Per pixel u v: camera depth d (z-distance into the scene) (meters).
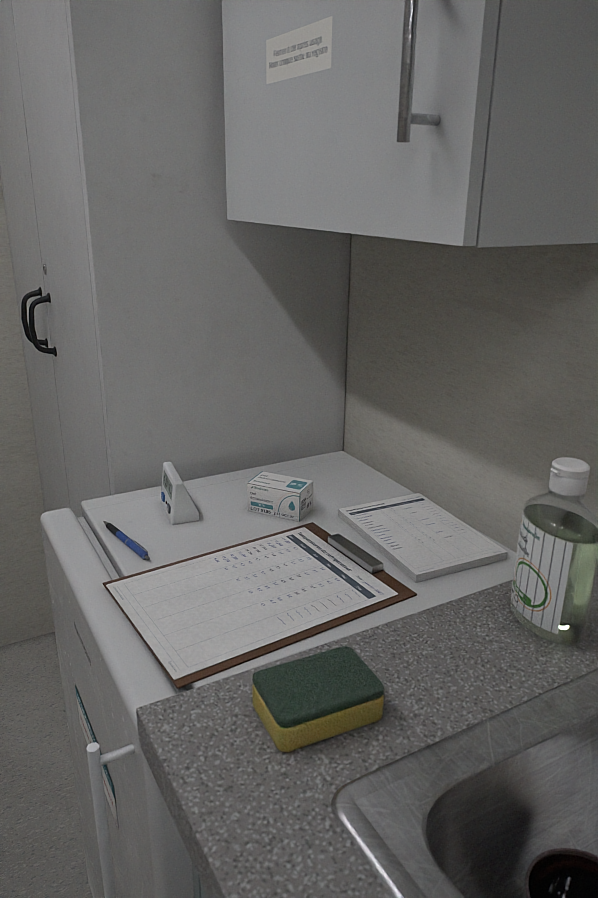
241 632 0.775
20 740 1.756
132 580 0.874
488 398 1.006
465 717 0.577
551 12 0.603
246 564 0.914
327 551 0.949
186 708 0.583
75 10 0.925
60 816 1.546
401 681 0.618
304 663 0.589
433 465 1.143
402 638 0.677
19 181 1.485
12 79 1.363
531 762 0.552
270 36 0.873
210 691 0.602
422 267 1.087
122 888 0.930
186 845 0.500
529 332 0.919
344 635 0.779
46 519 1.051
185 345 1.150
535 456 0.946
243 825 0.477
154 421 1.166
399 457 1.224
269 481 1.061
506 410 0.979
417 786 0.507
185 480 1.230
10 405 1.902
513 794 0.551
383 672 0.629
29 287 1.601
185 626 0.784
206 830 0.473
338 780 0.514
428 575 0.890
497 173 0.629
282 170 0.902
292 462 1.265
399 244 1.127
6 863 1.438
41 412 1.760
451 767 0.524
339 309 1.275
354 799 0.495
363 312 1.248
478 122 0.603
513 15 0.585
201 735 0.554
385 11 0.677
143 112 1.006
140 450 1.170
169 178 1.053
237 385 1.221
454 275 1.027
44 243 1.350
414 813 0.485
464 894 0.553
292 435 1.312
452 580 0.891
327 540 0.981
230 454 1.259
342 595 0.848
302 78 0.825
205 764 0.526
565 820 0.600
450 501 1.120
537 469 0.946
